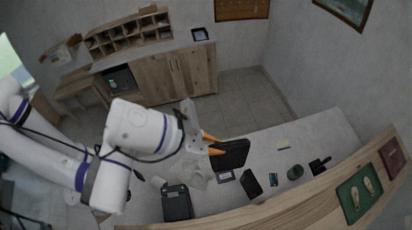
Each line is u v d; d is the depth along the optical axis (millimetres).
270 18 1907
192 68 1822
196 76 1929
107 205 265
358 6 636
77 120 2046
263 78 2479
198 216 755
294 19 1445
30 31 1062
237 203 786
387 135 543
